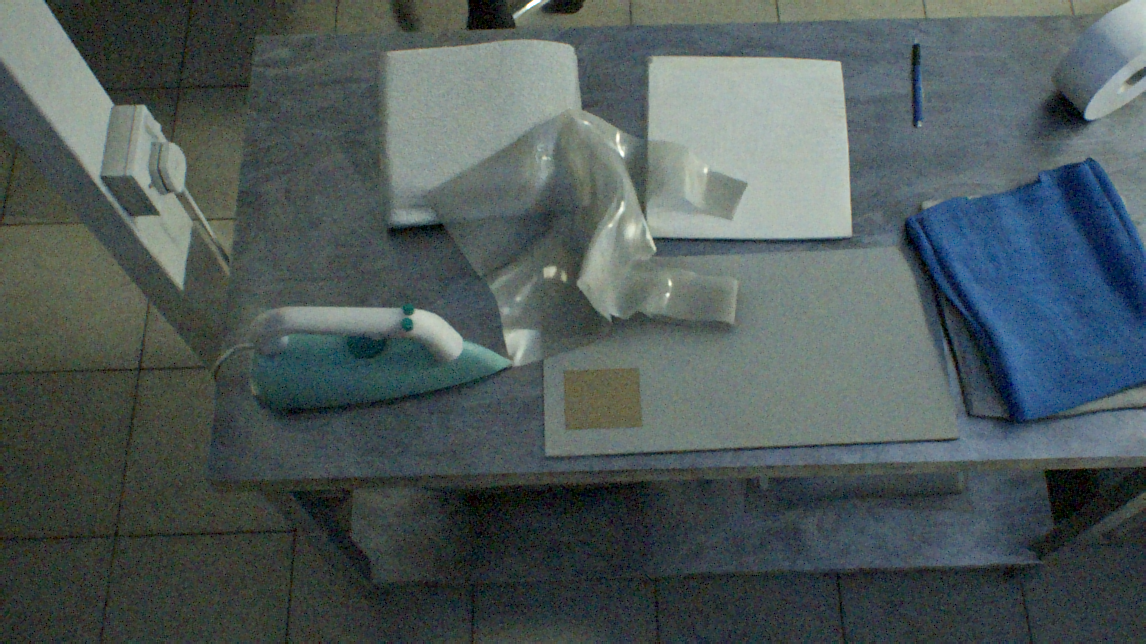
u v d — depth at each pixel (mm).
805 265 1401
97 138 1205
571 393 1337
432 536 1987
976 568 1986
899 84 1513
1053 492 2217
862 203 1443
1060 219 1406
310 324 1227
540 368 1357
